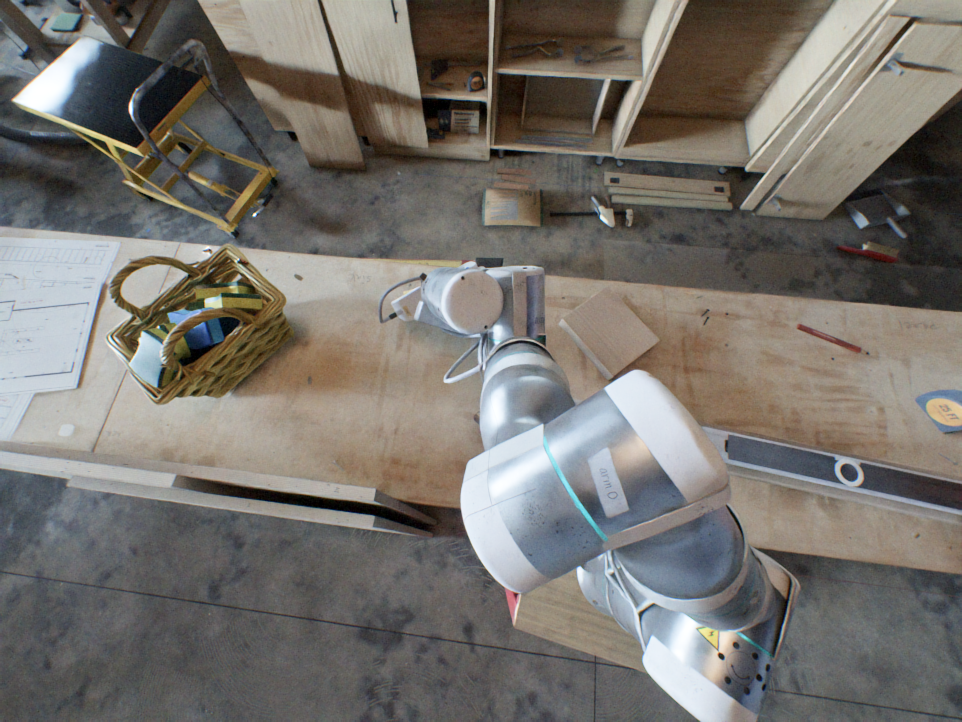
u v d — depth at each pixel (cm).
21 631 154.1
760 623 43.8
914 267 195.8
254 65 188.2
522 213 206.9
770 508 75.3
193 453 81.9
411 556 159.0
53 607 156.6
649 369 85.2
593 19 173.7
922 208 207.2
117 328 72.6
